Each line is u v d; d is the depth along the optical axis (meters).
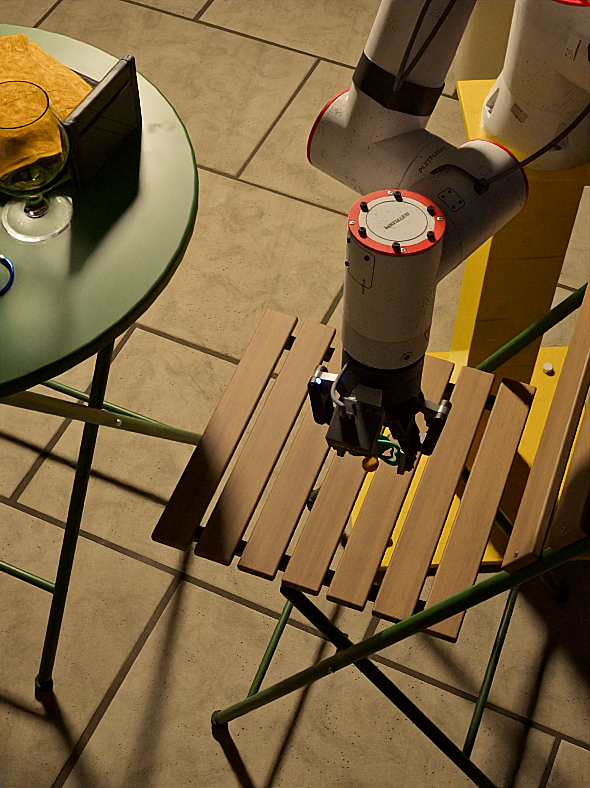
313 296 2.184
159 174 1.352
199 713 1.720
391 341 1.028
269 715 1.719
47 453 1.981
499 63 2.388
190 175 1.352
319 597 1.830
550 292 1.587
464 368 1.504
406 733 1.704
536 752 1.689
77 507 1.611
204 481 1.402
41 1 2.693
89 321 1.225
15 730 1.701
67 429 2.009
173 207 1.322
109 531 1.894
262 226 2.287
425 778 1.666
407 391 1.090
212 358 2.100
